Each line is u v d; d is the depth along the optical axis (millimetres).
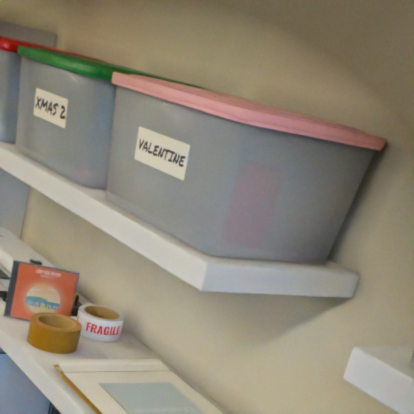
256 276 1098
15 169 1554
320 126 1059
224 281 1072
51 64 1427
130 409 1336
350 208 1225
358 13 1211
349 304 1228
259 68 1400
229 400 1471
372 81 1189
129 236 1205
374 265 1187
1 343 1613
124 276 1777
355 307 1217
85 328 1662
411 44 1130
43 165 1512
